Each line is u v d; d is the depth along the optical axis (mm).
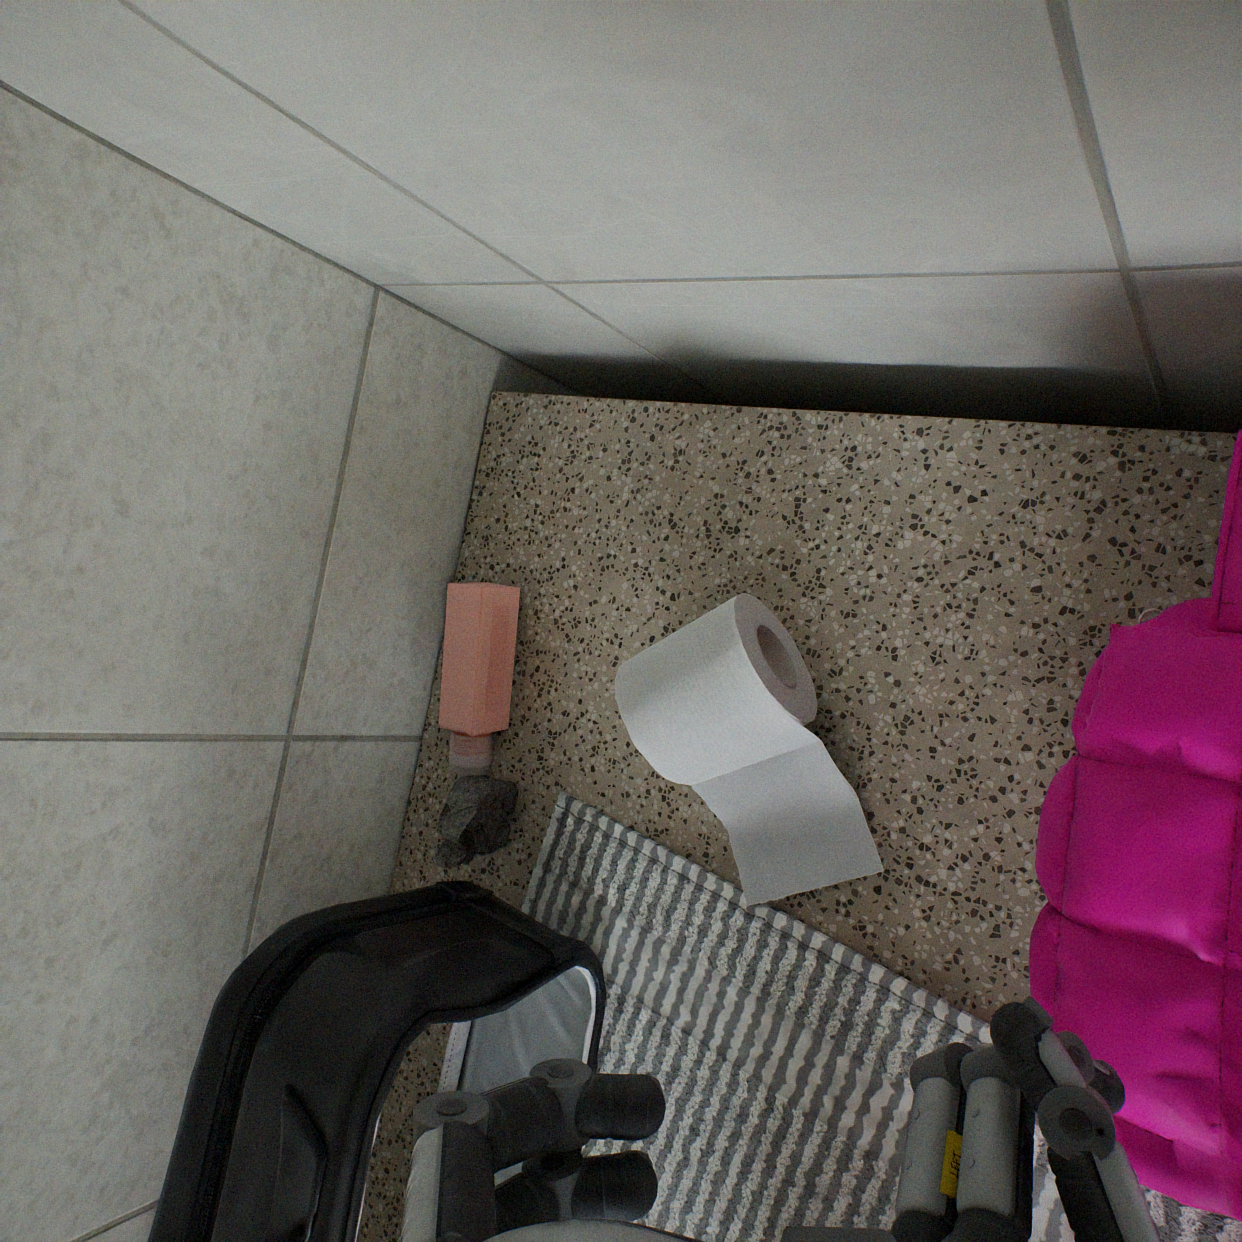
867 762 472
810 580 496
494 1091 188
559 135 324
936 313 412
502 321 561
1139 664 298
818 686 488
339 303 524
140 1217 530
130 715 470
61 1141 485
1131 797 293
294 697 546
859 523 485
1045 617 435
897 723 466
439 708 624
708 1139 494
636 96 290
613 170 342
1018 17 226
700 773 475
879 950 461
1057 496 437
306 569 537
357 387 543
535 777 578
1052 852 325
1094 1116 209
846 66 255
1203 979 282
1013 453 449
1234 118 251
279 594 526
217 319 470
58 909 460
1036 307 385
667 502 546
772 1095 478
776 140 299
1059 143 271
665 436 550
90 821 464
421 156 363
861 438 488
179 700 490
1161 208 295
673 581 539
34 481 417
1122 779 297
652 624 544
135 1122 515
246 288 479
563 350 597
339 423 537
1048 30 229
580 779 561
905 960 454
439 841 614
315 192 423
